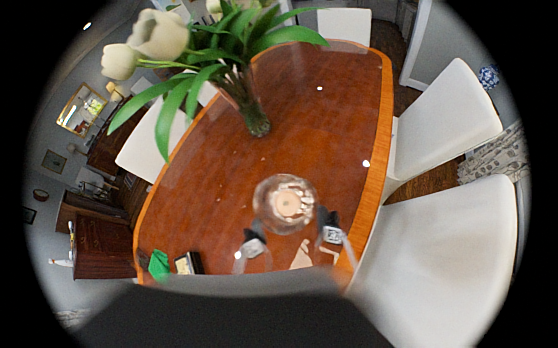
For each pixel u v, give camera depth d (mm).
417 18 527
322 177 437
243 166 529
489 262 91
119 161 531
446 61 683
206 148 625
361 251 338
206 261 441
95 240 941
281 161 493
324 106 532
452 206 228
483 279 89
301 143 497
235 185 510
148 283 473
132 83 2125
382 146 414
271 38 211
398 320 223
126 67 121
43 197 681
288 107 578
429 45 682
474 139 208
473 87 172
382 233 494
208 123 695
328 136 479
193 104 144
